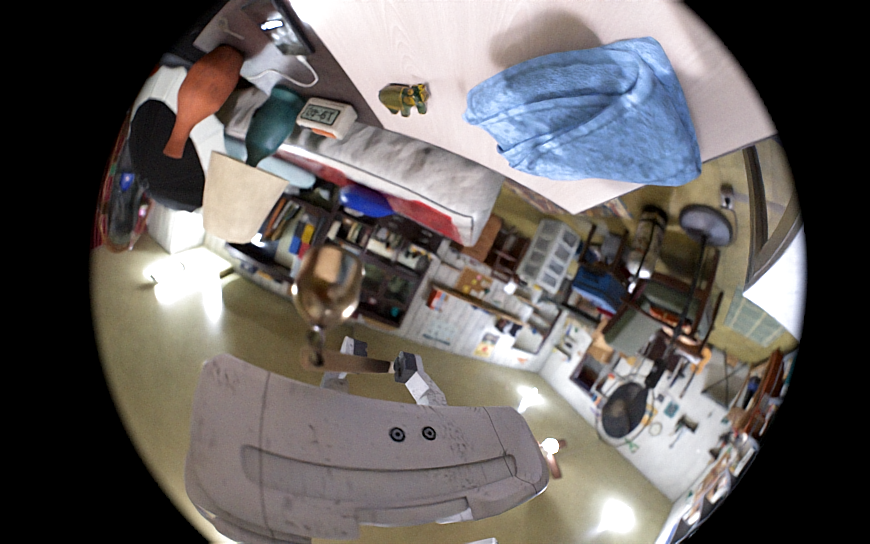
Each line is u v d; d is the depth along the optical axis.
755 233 0.090
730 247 0.499
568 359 4.634
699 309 0.689
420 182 0.457
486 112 0.195
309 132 0.478
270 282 3.031
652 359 2.607
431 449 0.089
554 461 1.723
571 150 0.181
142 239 0.954
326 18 0.102
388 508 0.052
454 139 0.353
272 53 0.161
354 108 0.361
